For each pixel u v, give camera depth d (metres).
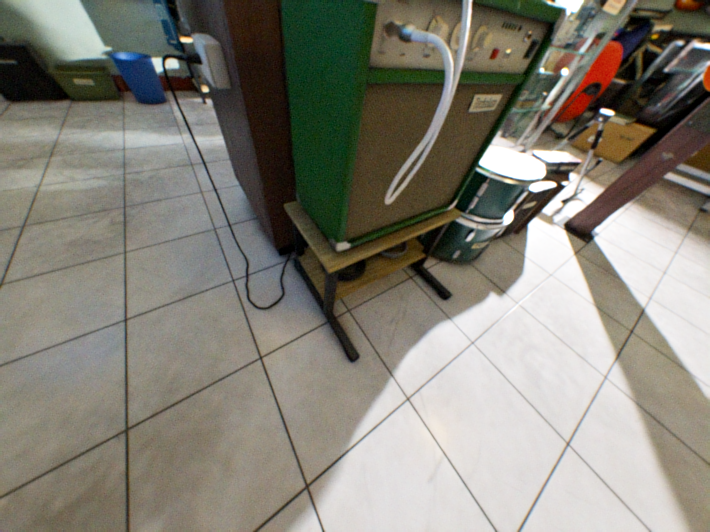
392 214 0.502
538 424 0.575
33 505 0.398
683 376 0.712
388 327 0.706
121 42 1.655
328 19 0.244
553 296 0.875
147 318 0.639
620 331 0.801
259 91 0.424
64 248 0.762
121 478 0.431
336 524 0.424
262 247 0.869
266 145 0.501
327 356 0.626
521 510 0.466
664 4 3.012
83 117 1.431
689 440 0.591
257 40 0.374
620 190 1.011
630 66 3.028
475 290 0.850
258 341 0.632
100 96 1.627
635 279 1.000
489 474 0.498
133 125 1.438
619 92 2.497
